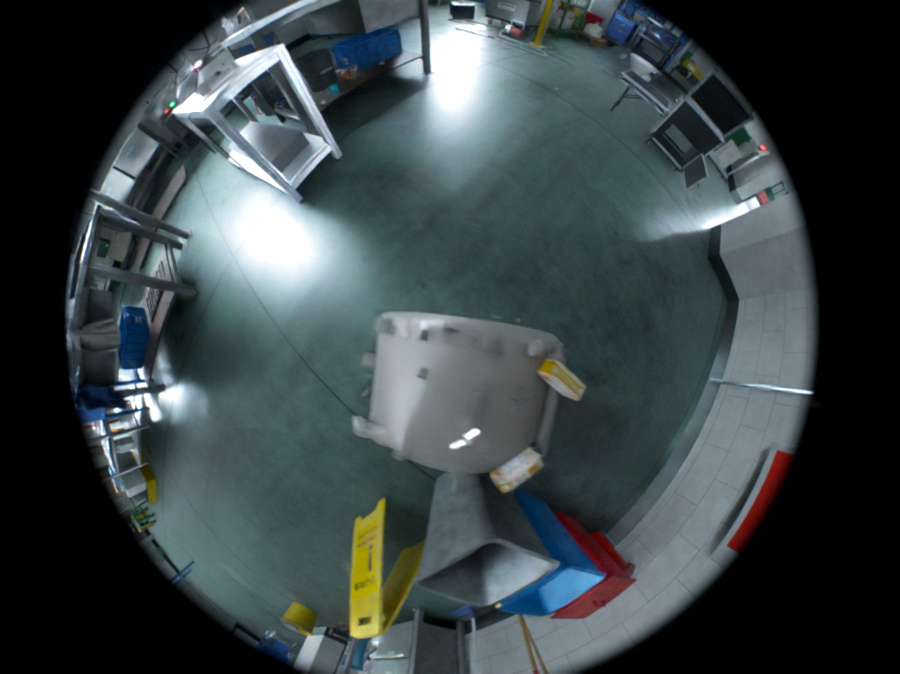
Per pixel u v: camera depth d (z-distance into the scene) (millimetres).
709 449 566
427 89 1005
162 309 715
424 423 367
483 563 476
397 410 398
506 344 346
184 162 1032
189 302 899
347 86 816
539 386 394
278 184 728
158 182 1038
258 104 849
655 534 506
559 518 758
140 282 454
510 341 348
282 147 700
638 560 453
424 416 368
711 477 442
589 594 285
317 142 806
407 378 391
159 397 840
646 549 473
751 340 565
